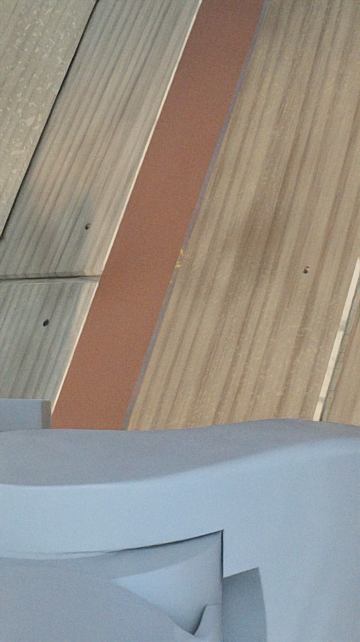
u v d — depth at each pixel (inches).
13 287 28.02
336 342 20.81
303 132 23.84
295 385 20.94
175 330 23.61
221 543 8.27
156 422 22.77
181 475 7.92
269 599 8.62
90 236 26.90
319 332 21.14
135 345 24.02
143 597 7.43
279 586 8.68
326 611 9.17
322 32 24.90
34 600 6.45
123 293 25.02
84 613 6.41
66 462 8.16
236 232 23.76
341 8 24.86
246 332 22.31
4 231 29.35
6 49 28.77
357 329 20.58
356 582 9.56
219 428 9.26
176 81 27.32
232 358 22.24
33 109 29.46
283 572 8.69
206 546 7.94
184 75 27.23
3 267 28.64
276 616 8.70
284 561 8.68
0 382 26.65
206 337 22.95
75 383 24.70
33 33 29.42
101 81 29.64
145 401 23.24
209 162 25.16
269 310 22.19
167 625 6.93
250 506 8.35
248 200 23.97
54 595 6.57
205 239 24.28
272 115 24.70
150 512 7.79
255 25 26.37
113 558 7.68
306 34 25.22
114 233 26.38
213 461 8.23
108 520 7.68
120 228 26.12
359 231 21.62
